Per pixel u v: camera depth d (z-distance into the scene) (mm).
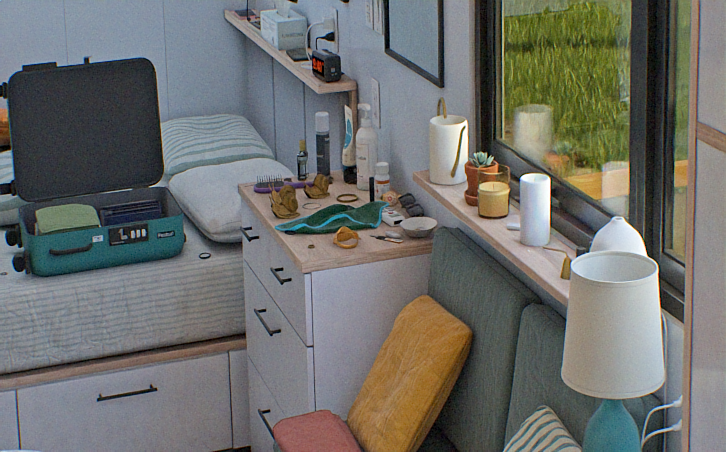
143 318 4903
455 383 3938
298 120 5520
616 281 2972
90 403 4882
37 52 6002
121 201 5219
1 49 5955
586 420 3263
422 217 4334
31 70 5128
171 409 4974
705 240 1968
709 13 1910
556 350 3420
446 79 4180
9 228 5340
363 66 4903
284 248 4287
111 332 4877
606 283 2803
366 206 4473
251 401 4929
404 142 4572
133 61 5289
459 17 4044
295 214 4479
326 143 4811
